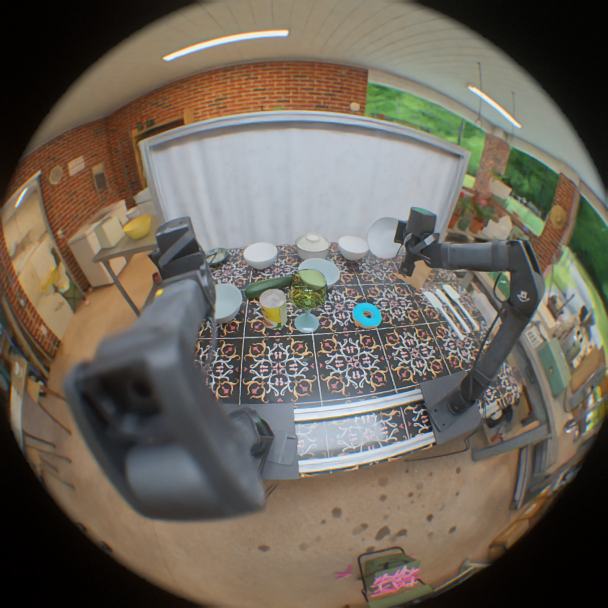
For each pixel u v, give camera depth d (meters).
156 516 0.051
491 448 0.742
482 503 0.570
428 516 0.656
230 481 0.070
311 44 0.957
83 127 0.767
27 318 0.662
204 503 0.063
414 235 0.468
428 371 0.556
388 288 0.801
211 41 0.534
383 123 0.546
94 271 1.737
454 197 0.769
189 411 0.071
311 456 0.406
